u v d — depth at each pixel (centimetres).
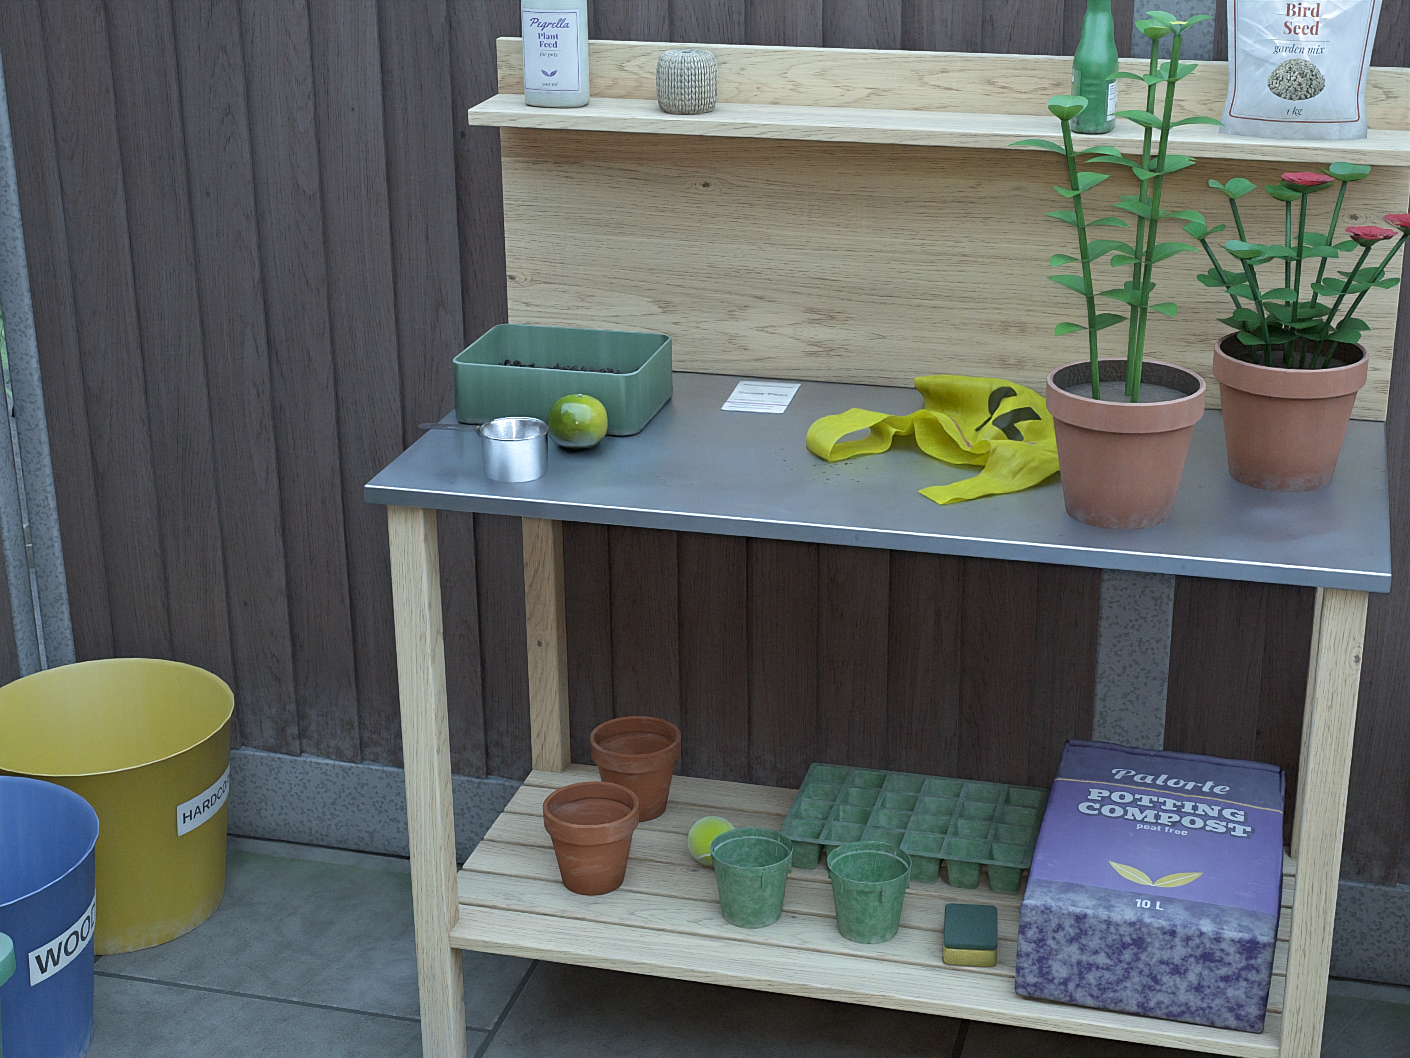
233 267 315.9
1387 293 271.5
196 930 325.1
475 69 296.5
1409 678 292.6
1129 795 284.6
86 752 340.6
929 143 268.1
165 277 319.3
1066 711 307.3
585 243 296.0
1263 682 299.0
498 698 330.4
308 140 305.6
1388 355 274.1
